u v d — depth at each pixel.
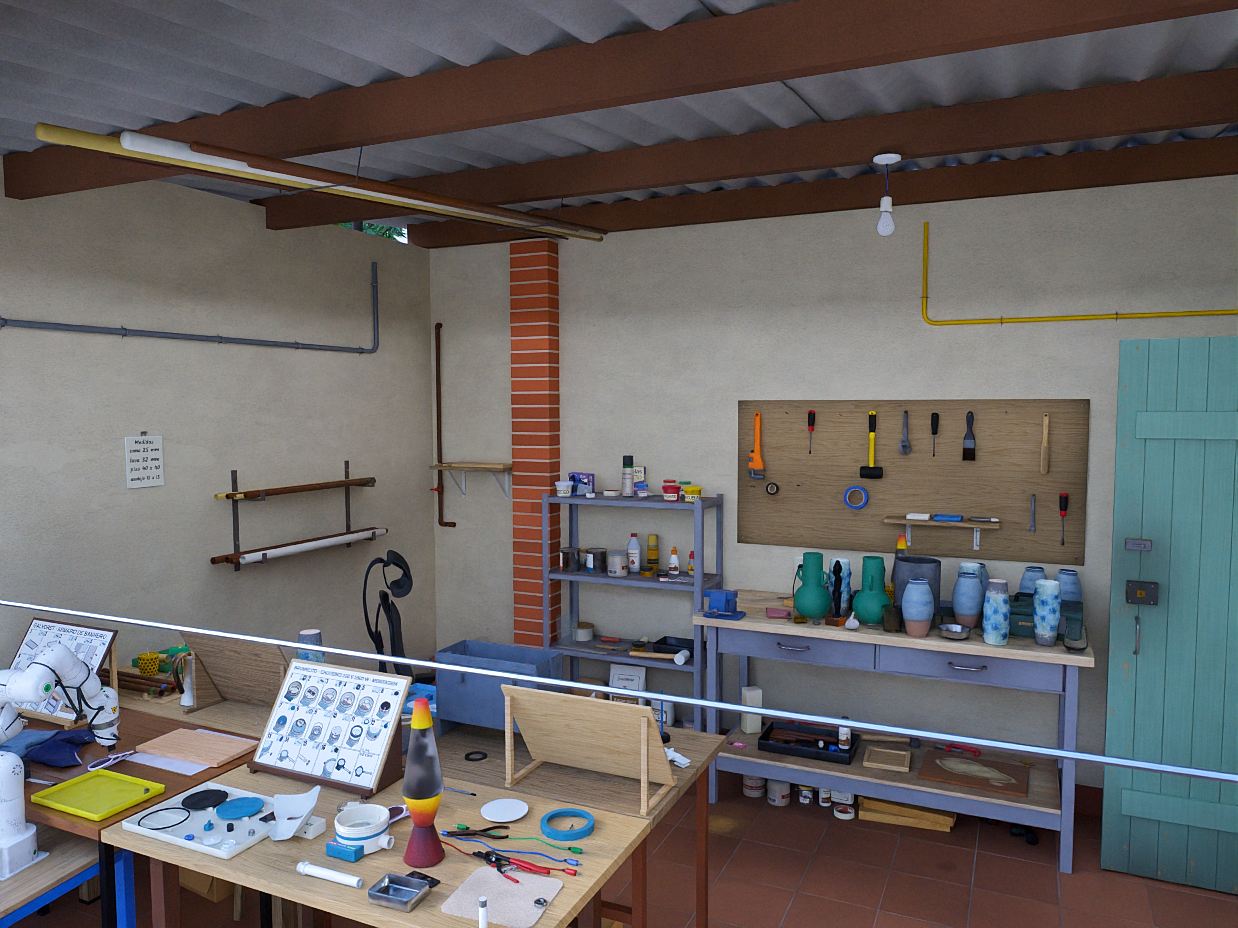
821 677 4.372
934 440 4.022
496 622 5.160
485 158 3.476
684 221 4.435
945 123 2.834
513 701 2.382
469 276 5.082
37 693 2.221
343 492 4.587
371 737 2.381
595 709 2.264
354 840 1.997
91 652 2.918
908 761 3.839
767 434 4.390
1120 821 3.394
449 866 1.962
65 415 3.249
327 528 4.488
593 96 2.089
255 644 2.781
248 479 4.023
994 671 3.480
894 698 4.230
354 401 4.643
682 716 4.701
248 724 2.837
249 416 4.018
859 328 4.186
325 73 2.254
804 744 4.080
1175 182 3.620
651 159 3.262
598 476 4.818
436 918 1.764
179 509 3.698
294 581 4.294
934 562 3.777
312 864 1.972
